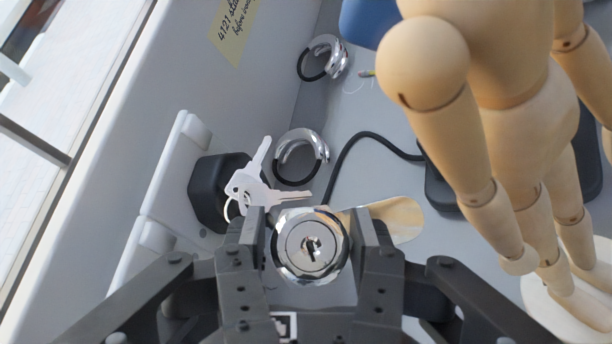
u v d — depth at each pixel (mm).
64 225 250
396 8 200
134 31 1897
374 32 215
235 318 115
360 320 115
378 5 202
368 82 432
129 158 289
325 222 179
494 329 122
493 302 131
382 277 133
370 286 129
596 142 280
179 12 336
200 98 349
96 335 115
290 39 468
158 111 313
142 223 251
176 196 273
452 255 309
